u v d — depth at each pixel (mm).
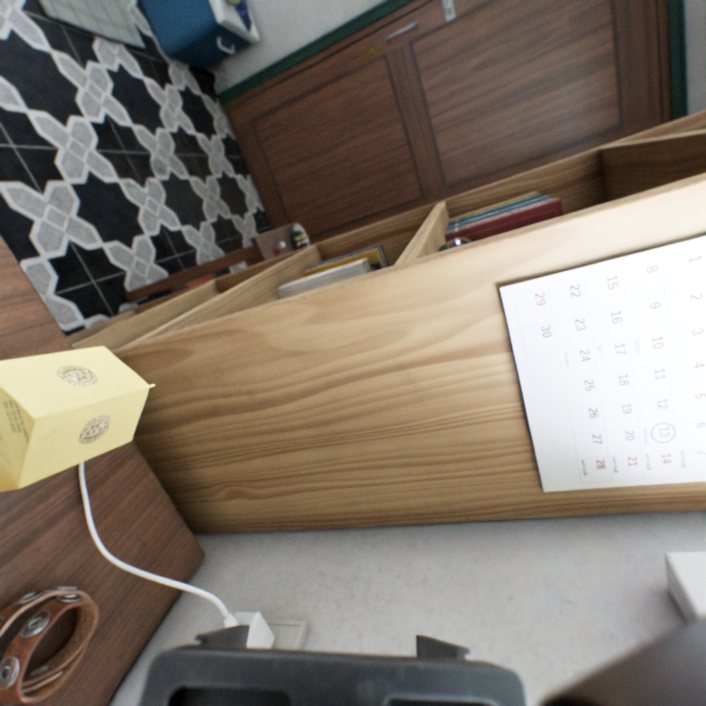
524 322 291
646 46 1621
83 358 281
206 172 1879
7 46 1133
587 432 316
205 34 1709
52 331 368
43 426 227
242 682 99
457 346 318
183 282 1230
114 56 1497
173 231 1592
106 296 1252
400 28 1797
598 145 1799
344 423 380
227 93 2087
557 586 314
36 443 228
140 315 863
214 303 592
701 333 265
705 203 238
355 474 404
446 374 331
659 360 279
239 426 416
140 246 1420
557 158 1859
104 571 366
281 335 355
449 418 348
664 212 245
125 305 1311
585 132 1787
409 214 918
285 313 344
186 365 399
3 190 1041
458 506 389
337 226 2253
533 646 282
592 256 266
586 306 276
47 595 305
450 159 1969
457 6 1715
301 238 1322
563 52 1690
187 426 437
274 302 353
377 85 1911
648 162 592
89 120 1332
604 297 270
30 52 1193
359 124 2003
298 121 2068
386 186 2099
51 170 1173
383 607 347
